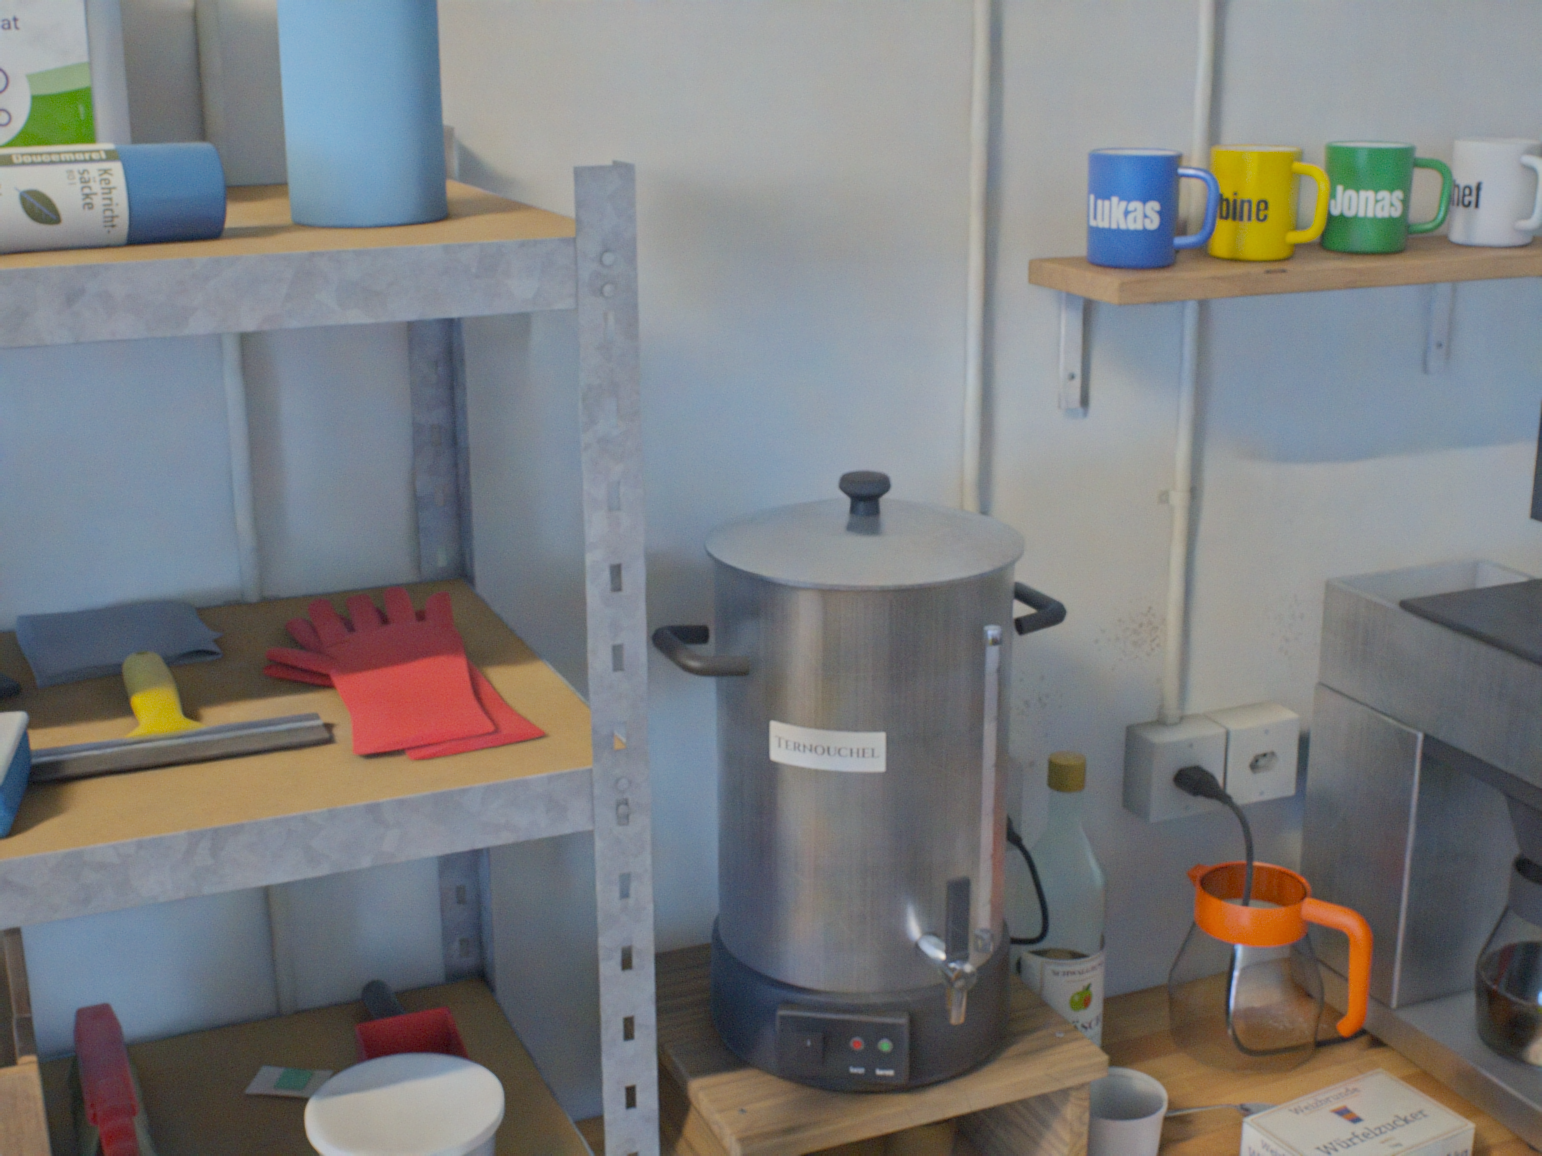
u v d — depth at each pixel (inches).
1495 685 65.83
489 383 61.35
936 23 64.30
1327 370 74.56
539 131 59.91
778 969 58.24
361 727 47.79
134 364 56.85
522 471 62.54
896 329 66.64
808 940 57.42
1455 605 69.38
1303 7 69.90
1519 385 78.73
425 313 41.98
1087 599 72.77
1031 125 66.70
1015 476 70.09
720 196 62.83
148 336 39.77
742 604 56.06
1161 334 71.05
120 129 47.22
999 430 69.33
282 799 44.64
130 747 46.69
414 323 59.35
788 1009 57.53
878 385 66.91
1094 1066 60.59
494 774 46.08
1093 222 64.14
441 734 47.15
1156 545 73.41
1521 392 78.87
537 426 62.35
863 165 64.57
